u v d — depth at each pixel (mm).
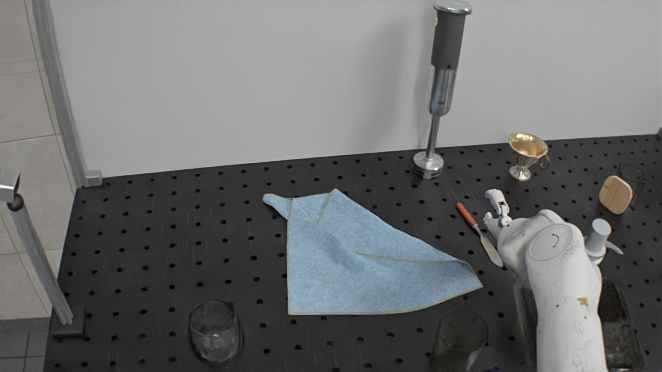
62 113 1038
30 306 1691
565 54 1196
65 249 1014
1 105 1215
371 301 951
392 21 1077
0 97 1201
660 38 1205
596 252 1014
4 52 1130
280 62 1094
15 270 1573
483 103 1250
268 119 1177
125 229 1066
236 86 1111
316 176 1213
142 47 1011
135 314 908
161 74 1058
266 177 1205
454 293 967
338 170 1232
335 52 1102
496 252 1047
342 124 1220
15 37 1115
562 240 655
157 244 1039
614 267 1020
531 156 1154
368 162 1258
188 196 1149
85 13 937
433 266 1017
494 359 860
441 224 1108
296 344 880
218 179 1195
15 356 1690
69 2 915
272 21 1033
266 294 958
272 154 1238
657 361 837
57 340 850
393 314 933
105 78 1036
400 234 1068
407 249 1043
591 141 1371
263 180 1197
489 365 851
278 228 1086
